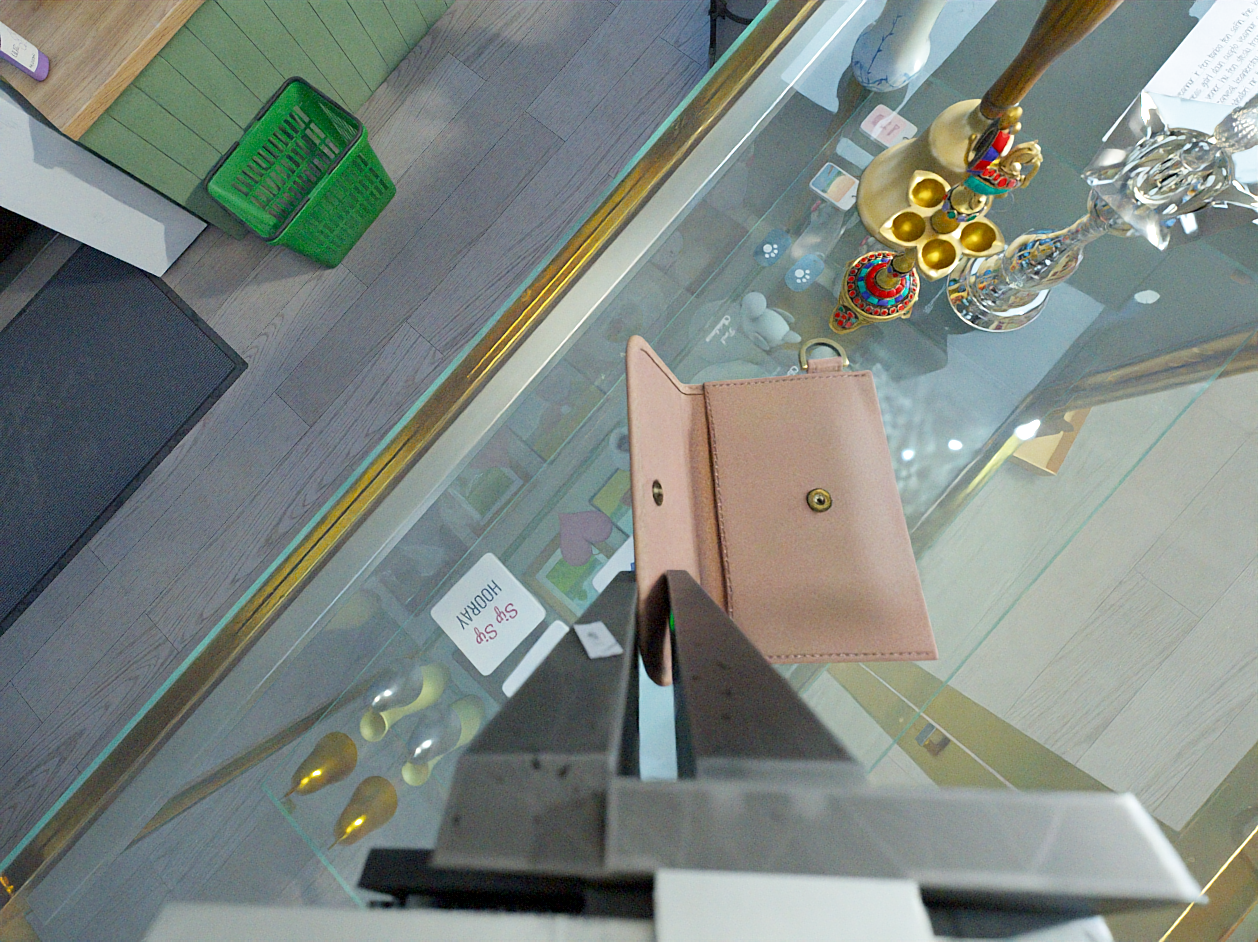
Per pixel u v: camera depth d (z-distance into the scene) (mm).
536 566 896
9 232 1531
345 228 1376
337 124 1333
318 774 474
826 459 184
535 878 59
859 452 185
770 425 191
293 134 1329
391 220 1443
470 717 646
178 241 1466
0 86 1112
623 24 1432
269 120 1269
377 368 1394
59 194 1204
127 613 1392
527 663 499
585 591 886
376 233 1444
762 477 184
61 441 1470
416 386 1374
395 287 1417
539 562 896
